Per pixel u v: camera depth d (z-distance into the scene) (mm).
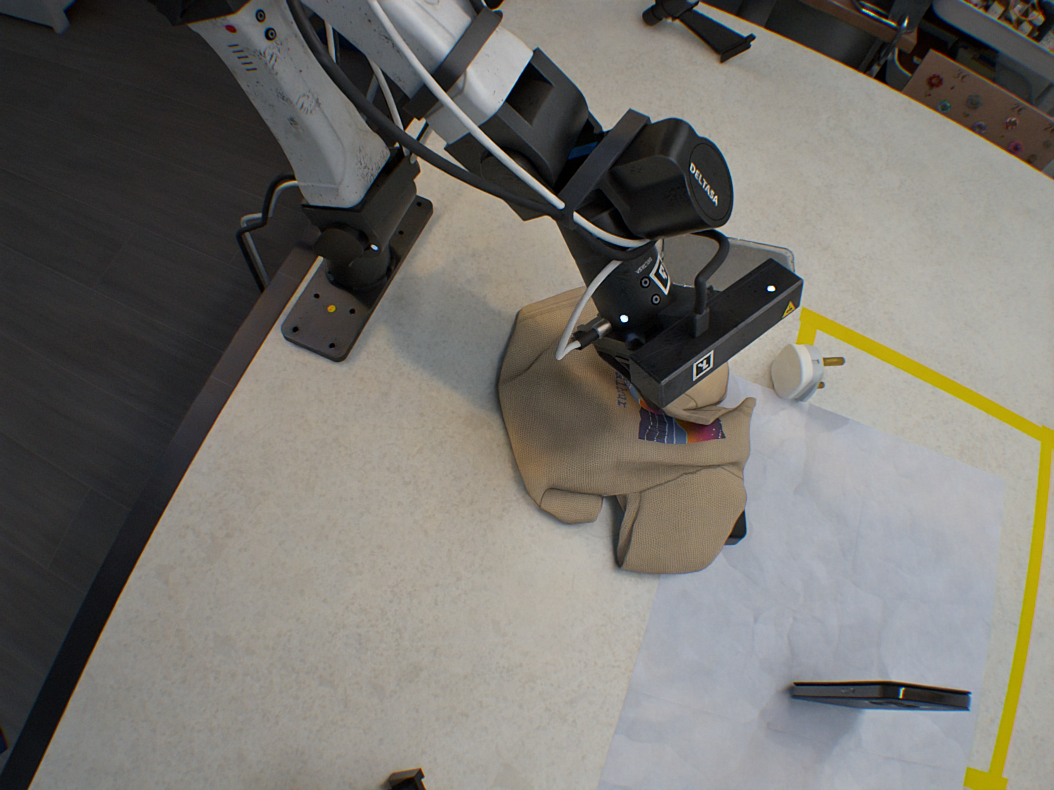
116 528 1323
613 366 563
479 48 371
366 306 655
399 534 587
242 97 1792
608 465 577
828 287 740
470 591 576
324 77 457
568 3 875
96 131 1703
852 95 877
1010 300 774
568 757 532
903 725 565
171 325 1511
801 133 830
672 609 588
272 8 398
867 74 1220
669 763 537
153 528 564
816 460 658
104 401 1422
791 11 1882
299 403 621
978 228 813
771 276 430
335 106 475
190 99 1774
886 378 705
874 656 588
